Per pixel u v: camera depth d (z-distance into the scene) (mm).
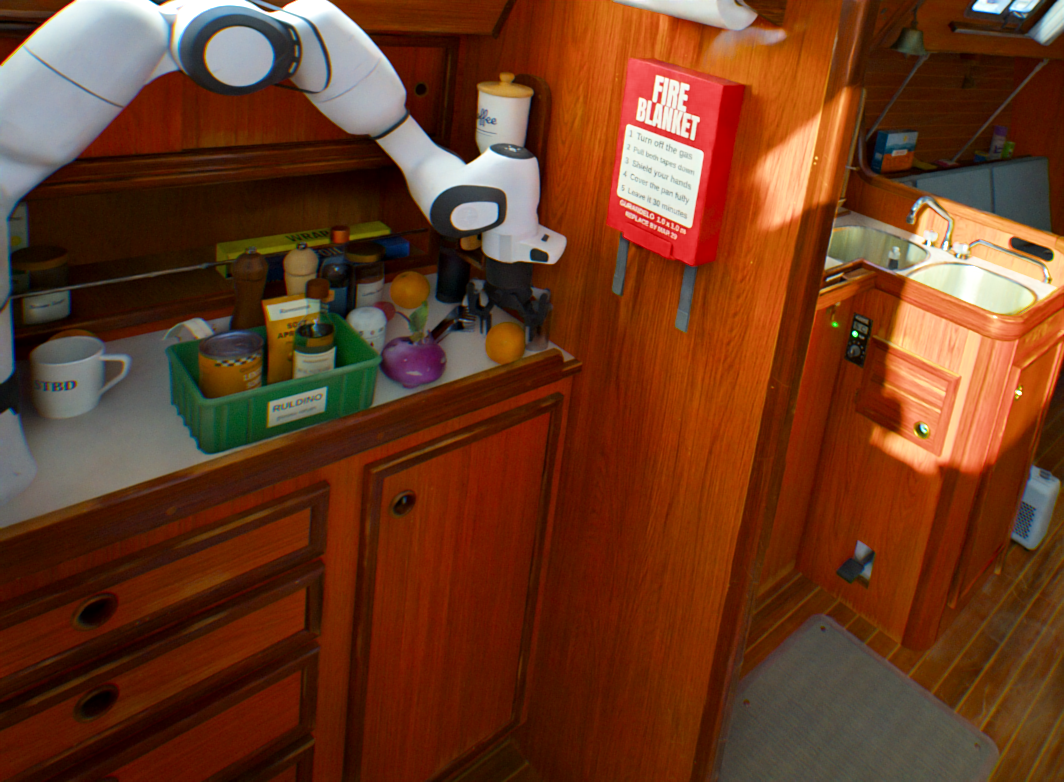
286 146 1394
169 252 1556
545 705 1581
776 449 1155
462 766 1514
